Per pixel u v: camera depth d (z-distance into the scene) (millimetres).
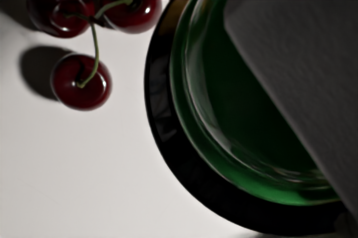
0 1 270
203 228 306
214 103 109
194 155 134
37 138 283
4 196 285
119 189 294
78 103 259
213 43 107
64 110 283
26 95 279
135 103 289
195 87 112
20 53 275
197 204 303
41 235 291
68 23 259
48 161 286
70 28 259
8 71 276
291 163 109
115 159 292
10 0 270
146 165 295
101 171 291
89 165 290
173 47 125
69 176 289
